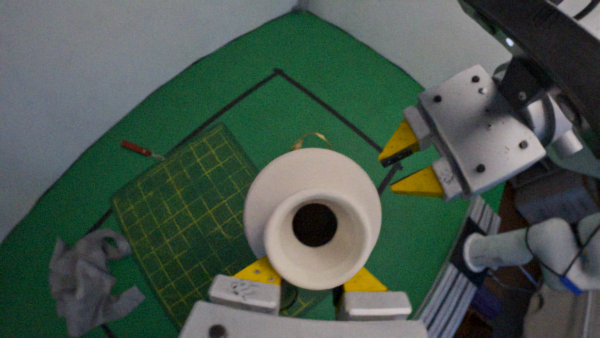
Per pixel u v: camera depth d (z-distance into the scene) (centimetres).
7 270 36.1
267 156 64.9
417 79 87.1
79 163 54.5
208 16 64.0
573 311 48.2
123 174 56.2
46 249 42.4
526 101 9.4
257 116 69.6
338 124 72.5
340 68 83.2
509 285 130.3
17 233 41.2
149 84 65.1
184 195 56.9
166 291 46.5
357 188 13.8
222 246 53.5
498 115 12.0
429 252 60.0
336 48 88.1
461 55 65.0
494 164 11.5
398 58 86.9
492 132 12.0
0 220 36.5
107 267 45.2
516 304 124.1
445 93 14.4
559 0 5.6
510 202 161.4
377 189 65.6
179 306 45.7
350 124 73.2
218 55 78.3
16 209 40.2
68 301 32.2
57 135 44.5
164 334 42.1
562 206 112.9
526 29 6.4
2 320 30.3
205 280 49.5
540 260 33.3
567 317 48.9
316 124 71.3
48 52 30.7
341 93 78.0
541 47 6.0
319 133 70.2
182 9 54.9
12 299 33.6
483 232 59.9
